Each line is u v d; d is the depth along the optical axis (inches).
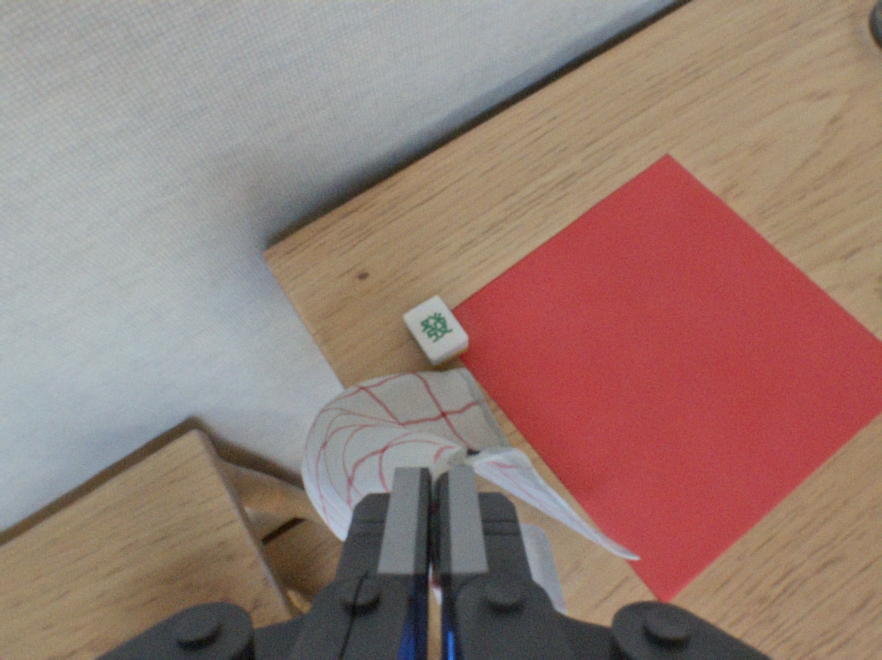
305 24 9.41
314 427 9.49
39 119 8.25
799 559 9.59
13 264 9.95
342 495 7.55
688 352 10.86
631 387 10.70
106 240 10.66
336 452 7.36
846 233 11.49
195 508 16.23
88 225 10.17
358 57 10.55
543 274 11.59
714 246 11.55
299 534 32.04
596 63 13.30
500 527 3.95
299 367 19.59
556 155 12.53
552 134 12.72
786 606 9.37
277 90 10.13
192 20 8.35
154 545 15.97
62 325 11.77
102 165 9.39
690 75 13.02
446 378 10.74
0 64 7.43
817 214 11.67
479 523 3.71
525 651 2.60
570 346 11.04
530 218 12.05
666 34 13.46
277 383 19.63
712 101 12.75
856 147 12.13
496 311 11.39
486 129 12.88
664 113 12.72
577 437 10.47
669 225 11.77
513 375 10.93
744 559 9.64
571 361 10.95
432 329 10.62
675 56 13.23
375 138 12.55
